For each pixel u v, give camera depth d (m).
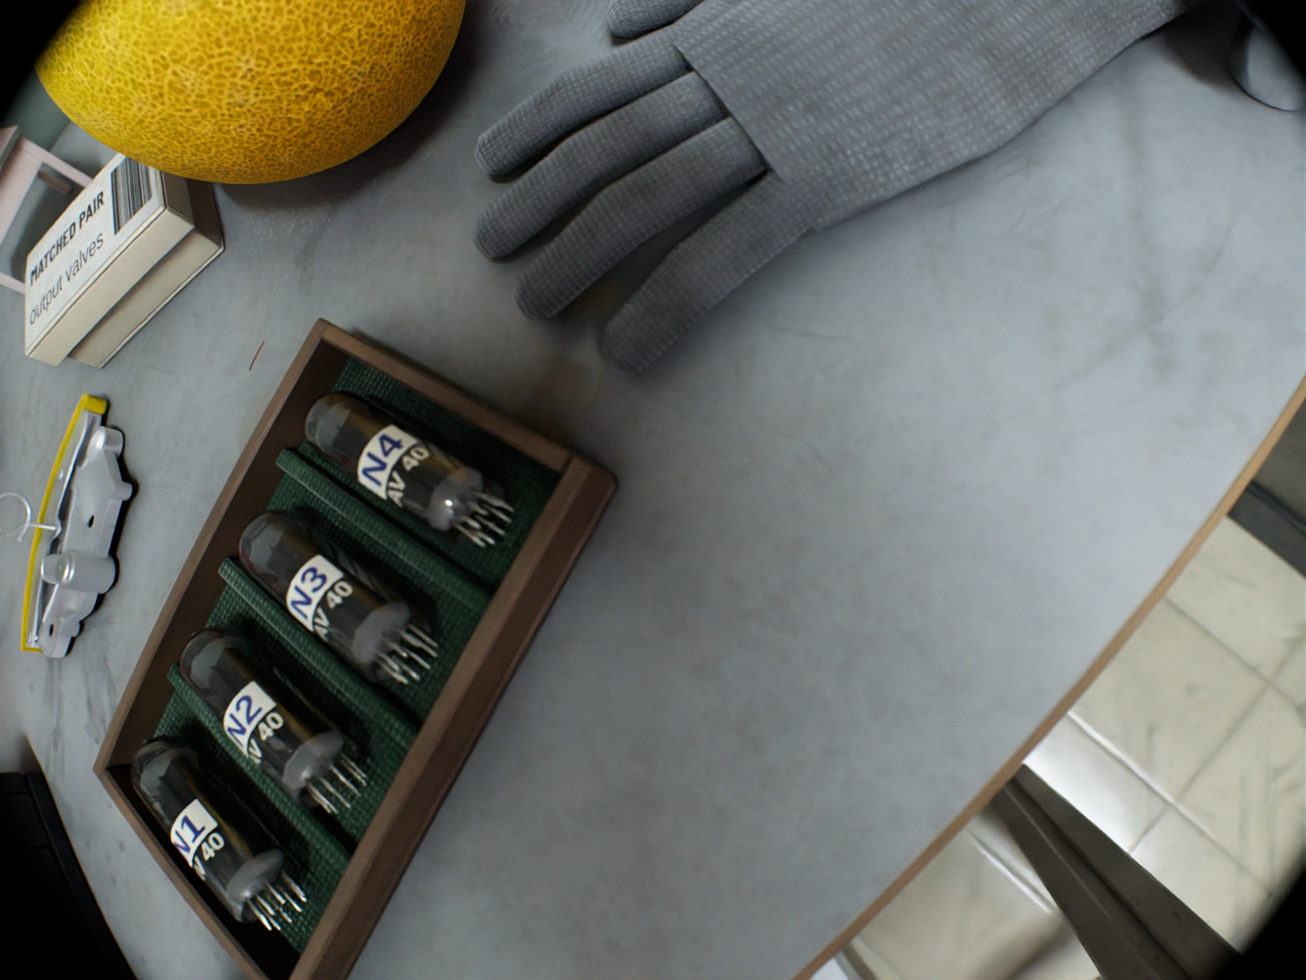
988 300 0.157
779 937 0.139
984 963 0.749
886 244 0.169
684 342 0.180
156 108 0.155
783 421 0.166
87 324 0.243
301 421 0.202
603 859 0.154
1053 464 0.145
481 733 0.172
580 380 0.188
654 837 0.152
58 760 0.224
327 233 0.237
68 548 0.237
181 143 0.170
